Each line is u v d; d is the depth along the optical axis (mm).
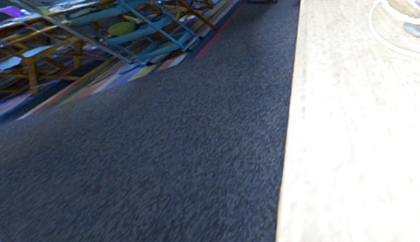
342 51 225
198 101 1151
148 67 1658
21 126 1291
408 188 105
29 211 781
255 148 819
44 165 968
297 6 2225
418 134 128
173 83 1369
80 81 1667
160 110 1149
